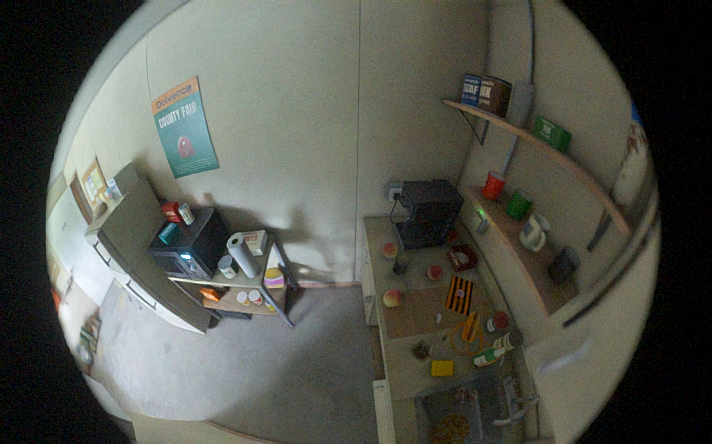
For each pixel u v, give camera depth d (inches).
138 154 25.47
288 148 34.34
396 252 37.17
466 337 24.28
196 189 37.33
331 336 57.94
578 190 11.62
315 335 57.94
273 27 17.24
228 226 47.02
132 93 13.61
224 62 19.67
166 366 36.05
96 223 14.92
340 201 44.59
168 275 36.29
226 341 51.97
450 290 32.46
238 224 46.86
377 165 38.63
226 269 36.12
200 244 33.62
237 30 15.71
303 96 27.57
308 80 25.60
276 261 59.24
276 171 37.57
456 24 16.68
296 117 30.19
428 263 37.52
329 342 56.33
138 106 17.14
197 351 45.99
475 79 21.21
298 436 31.28
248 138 31.53
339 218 48.27
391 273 35.92
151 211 32.86
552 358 5.09
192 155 30.92
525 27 7.66
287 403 39.59
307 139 33.51
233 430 27.52
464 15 14.62
